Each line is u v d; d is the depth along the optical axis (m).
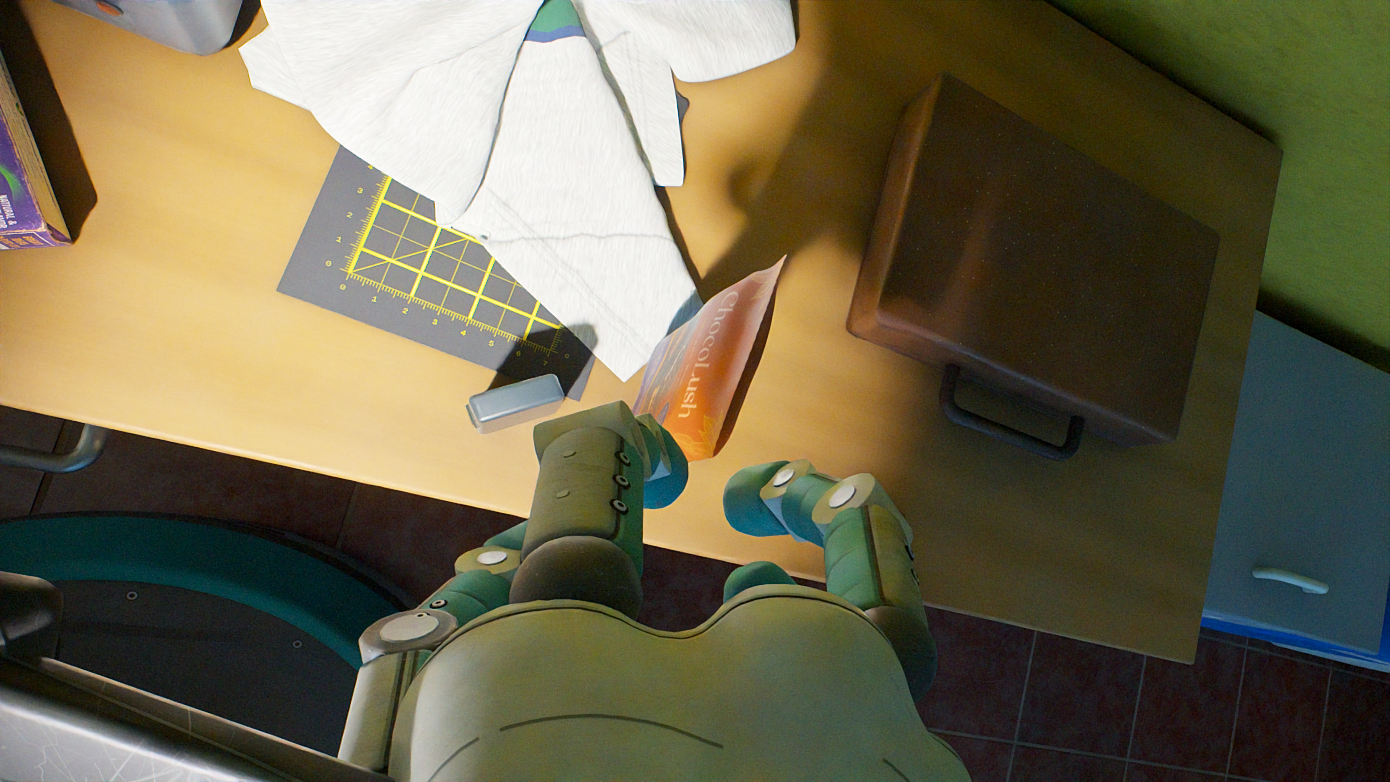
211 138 0.390
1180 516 0.648
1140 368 0.568
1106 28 0.631
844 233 0.526
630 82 0.466
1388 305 0.962
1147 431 0.573
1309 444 0.989
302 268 0.401
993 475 0.572
